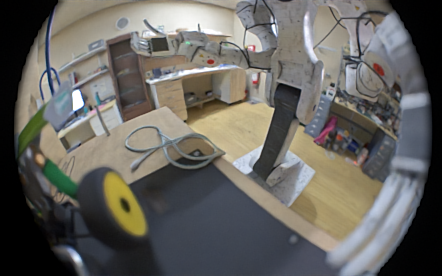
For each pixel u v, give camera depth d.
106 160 0.247
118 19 0.867
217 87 2.729
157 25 1.430
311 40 0.276
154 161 0.261
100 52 0.985
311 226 0.123
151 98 2.060
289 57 0.338
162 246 0.110
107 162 0.241
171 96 1.694
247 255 0.106
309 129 1.666
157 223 0.141
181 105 1.876
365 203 0.537
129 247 0.056
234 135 1.784
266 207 0.171
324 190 0.898
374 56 0.055
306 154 1.374
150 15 1.226
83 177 0.062
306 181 0.673
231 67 2.215
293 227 0.132
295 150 1.457
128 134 0.360
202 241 0.126
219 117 2.259
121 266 0.052
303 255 0.085
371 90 0.129
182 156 0.278
